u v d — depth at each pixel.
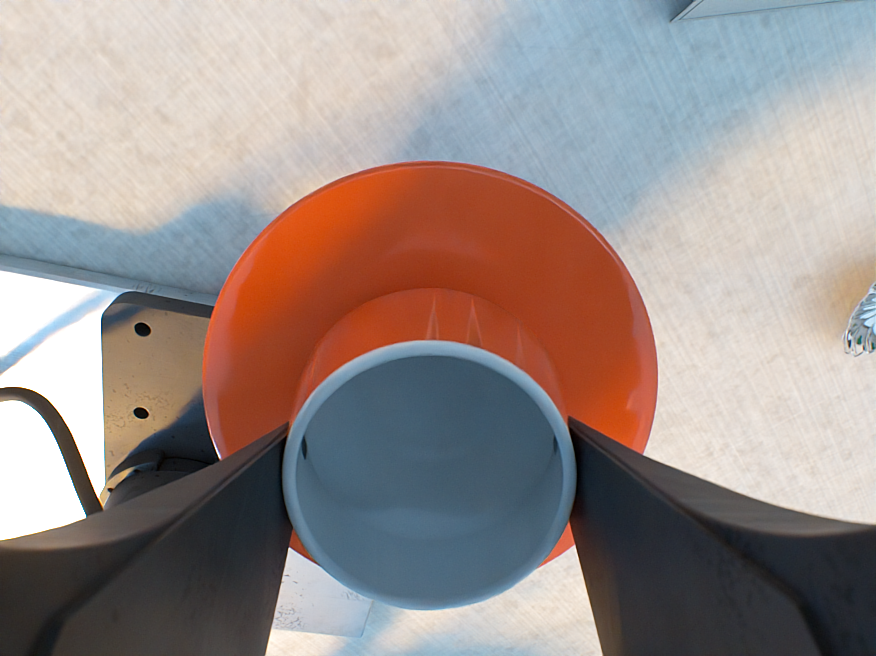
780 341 0.266
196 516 0.083
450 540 0.159
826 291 0.255
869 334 0.261
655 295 0.251
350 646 0.361
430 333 0.120
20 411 0.247
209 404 0.174
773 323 0.261
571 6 0.194
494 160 0.218
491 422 0.174
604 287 0.167
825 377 0.278
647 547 0.090
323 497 0.150
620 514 0.101
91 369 0.239
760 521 0.070
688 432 0.290
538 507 0.144
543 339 0.174
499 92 0.207
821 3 0.195
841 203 0.235
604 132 0.216
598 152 0.219
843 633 0.050
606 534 0.110
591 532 0.119
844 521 0.068
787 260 0.246
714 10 0.190
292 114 0.206
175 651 0.077
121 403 0.236
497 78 0.204
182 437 0.246
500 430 0.171
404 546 0.155
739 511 0.076
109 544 0.063
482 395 0.174
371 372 0.170
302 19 0.192
